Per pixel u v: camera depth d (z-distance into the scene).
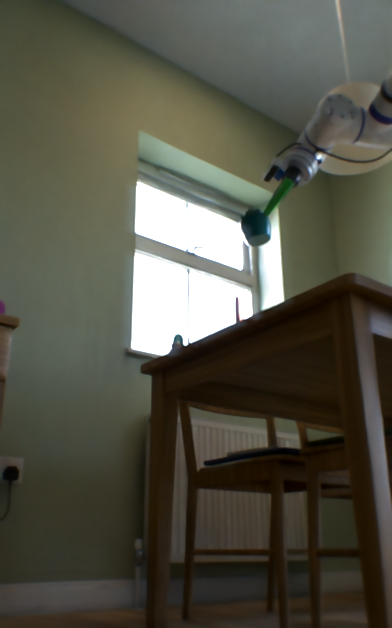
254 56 3.072
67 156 2.505
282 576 1.479
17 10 2.577
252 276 3.285
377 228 3.296
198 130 3.076
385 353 1.659
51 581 1.945
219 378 1.906
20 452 2.009
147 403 2.378
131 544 2.156
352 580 2.763
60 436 2.112
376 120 1.578
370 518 1.092
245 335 1.515
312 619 1.354
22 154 2.371
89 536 2.069
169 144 2.911
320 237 3.461
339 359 1.231
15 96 2.435
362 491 1.118
